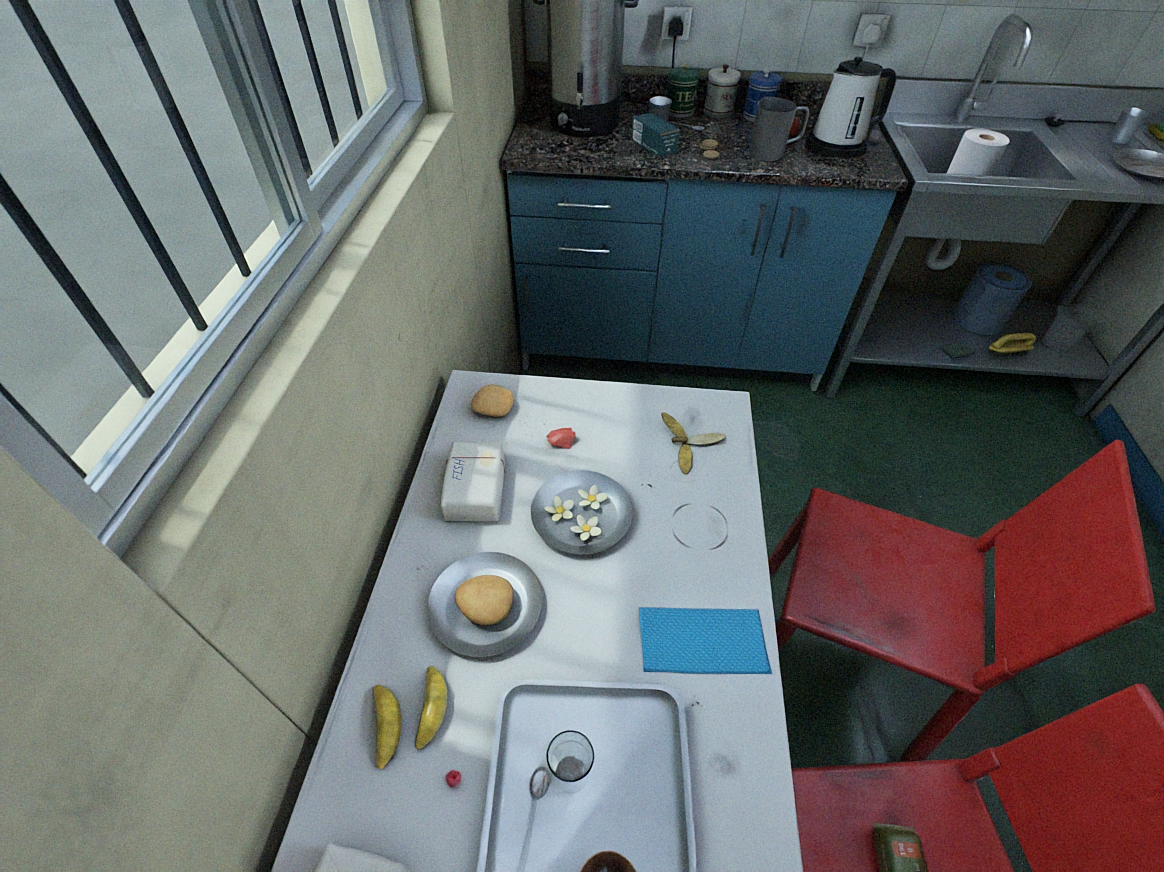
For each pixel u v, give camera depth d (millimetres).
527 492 1192
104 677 538
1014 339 2247
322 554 926
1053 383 2494
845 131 1817
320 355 871
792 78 2065
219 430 740
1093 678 1701
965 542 1469
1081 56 1933
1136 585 966
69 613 498
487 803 823
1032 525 1289
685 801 826
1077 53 1928
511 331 2269
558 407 1346
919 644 1301
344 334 940
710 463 1243
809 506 1540
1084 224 2325
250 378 801
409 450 1273
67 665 500
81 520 581
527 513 1160
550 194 1941
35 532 463
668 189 1890
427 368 1345
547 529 1132
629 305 2222
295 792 903
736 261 2048
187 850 669
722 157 1856
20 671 460
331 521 947
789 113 1737
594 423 1315
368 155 1171
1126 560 1007
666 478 1217
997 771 1064
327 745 889
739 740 896
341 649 1021
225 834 737
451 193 1414
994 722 1623
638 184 1888
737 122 2031
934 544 1465
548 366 2546
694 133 1971
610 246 2055
